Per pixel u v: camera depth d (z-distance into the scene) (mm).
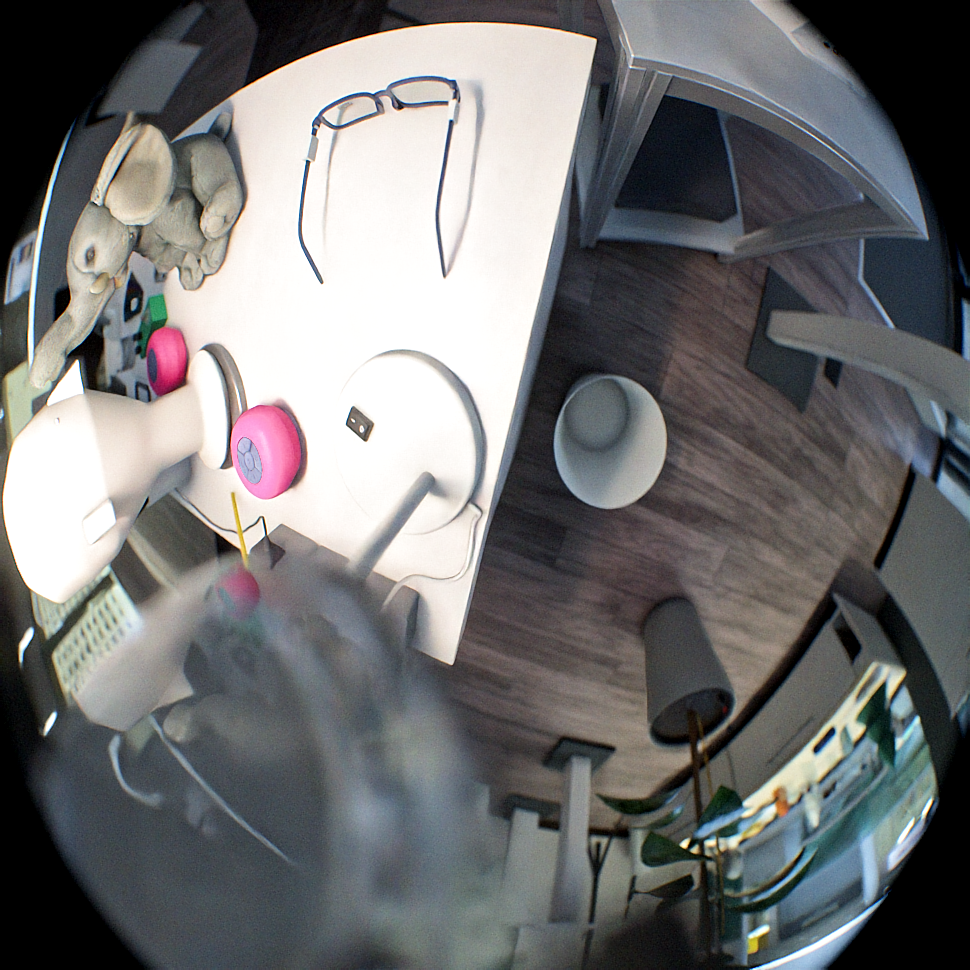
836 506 798
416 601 352
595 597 1200
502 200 200
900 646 566
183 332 304
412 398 256
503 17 450
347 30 263
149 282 283
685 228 573
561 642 1320
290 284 256
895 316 387
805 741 769
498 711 1600
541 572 1209
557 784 1843
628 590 1158
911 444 516
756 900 225
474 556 324
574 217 749
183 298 283
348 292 251
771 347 709
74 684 947
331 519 350
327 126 172
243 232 238
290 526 373
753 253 501
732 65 71
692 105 354
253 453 274
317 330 270
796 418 762
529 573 1223
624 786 1740
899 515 634
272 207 225
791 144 366
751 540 964
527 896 1602
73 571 112
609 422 952
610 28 111
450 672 1550
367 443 279
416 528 304
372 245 231
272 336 281
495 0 406
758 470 871
